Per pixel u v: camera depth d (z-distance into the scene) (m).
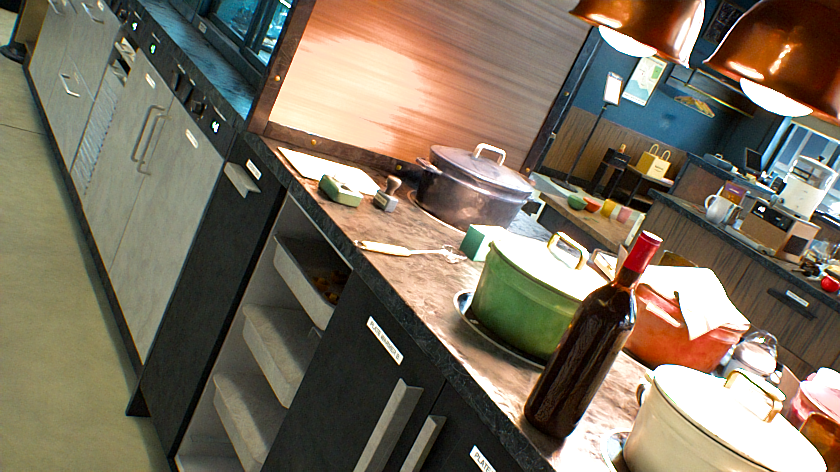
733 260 3.929
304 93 1.924
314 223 1.722
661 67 9.400
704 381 1.147
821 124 9.528
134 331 2.354
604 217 5.092
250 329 1.857
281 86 1.884
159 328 2.213
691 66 9.293
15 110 4.061
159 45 2.656
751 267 3.850
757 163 8.208
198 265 2.090
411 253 1.581
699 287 1.586
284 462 1.596
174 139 2.391
